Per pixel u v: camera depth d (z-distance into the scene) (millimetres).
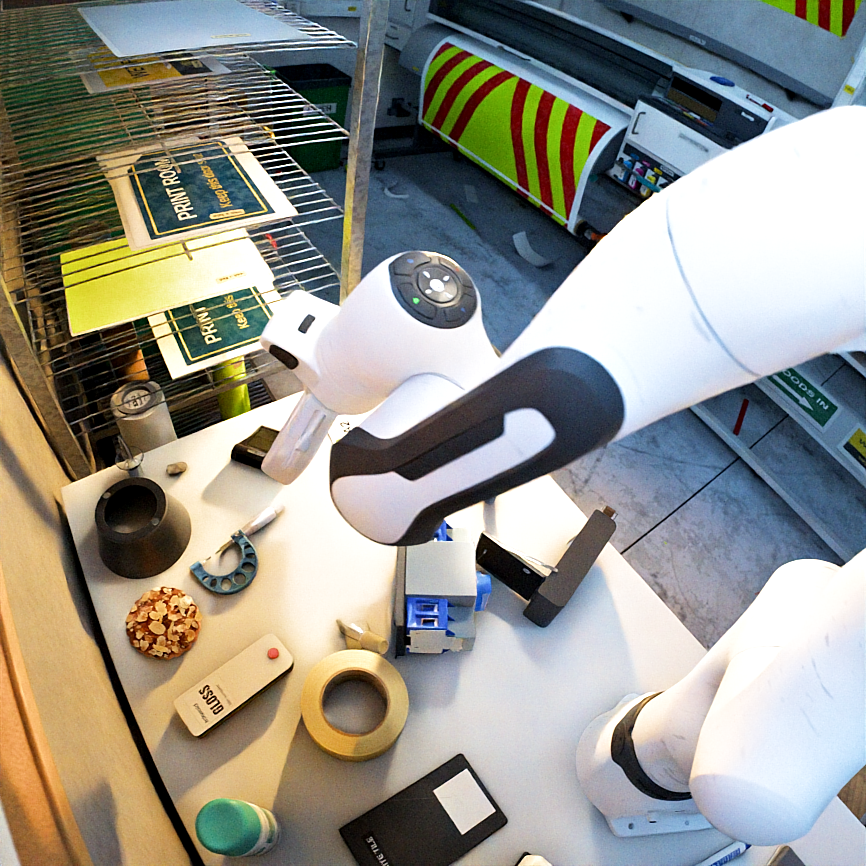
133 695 548
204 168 962
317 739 540
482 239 3137
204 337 1069
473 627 624
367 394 462
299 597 688
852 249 184
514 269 2996
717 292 222
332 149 3240
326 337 449
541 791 597
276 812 514
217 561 688
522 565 715
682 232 228
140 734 558
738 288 216
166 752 520
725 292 220
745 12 2861
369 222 3001
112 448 1559
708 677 467
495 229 3253
